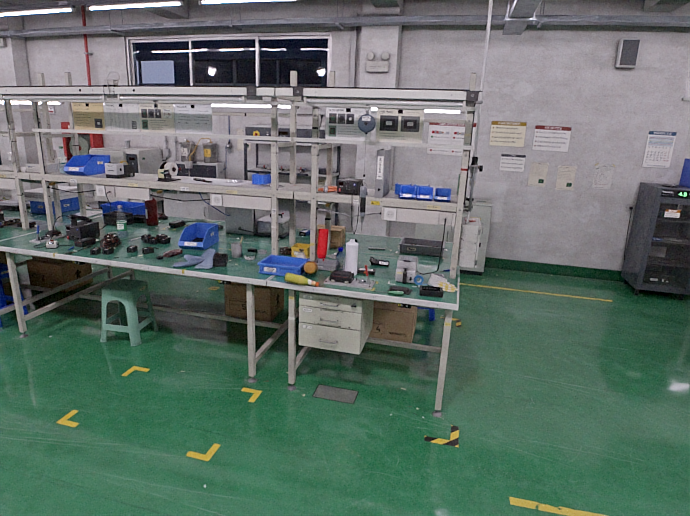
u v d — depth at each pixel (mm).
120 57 6673
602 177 5459
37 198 4529
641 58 5028
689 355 3810
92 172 3765
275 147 3155
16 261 5633
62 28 6261
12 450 2439
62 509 2084
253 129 5981
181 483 2282
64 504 2113
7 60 6886
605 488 2333
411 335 3821
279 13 5922
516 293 5166
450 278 3080
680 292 5052
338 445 2609
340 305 2876
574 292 5264
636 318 4566
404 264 2970
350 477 2370
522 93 5445
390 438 2683
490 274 5816
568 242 5763
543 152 5559
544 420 2892
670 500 2255
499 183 5790
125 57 6652
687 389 3285
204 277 3016
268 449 2554
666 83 5029
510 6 5229
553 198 5670
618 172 5401
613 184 5450
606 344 3975
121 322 3971
